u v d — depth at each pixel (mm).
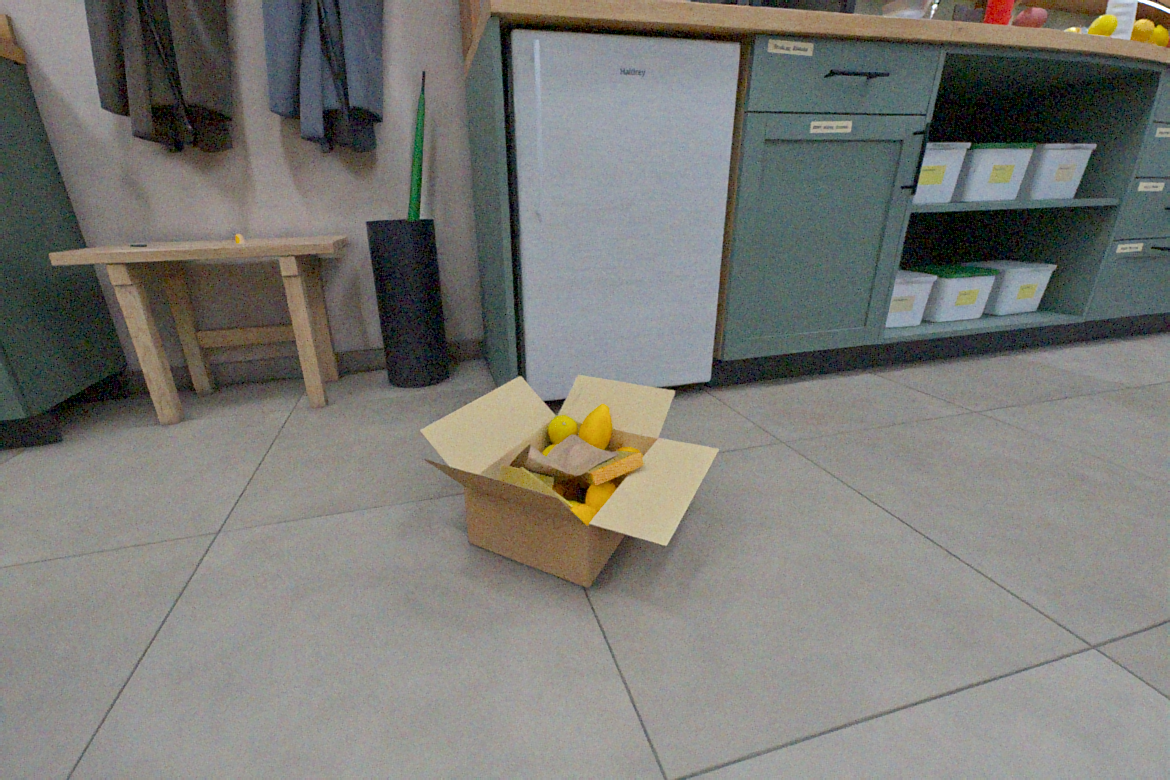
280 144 1470
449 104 1546
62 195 1361
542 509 723
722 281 1378
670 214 1241
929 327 1650
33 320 1215
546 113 1091
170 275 1438
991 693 579
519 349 1353
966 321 1715
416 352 1536
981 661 618
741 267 1333
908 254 2167
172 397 1341
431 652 648
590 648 648
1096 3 1864
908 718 553
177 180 1437
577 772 508
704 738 538
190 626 698
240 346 1628
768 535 855
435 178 1607
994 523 871
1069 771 500
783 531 864
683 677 606
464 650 650
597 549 753
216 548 857
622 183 1185
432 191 1618
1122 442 1139
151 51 1219
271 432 1292
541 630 678
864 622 677
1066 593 718
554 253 1201
